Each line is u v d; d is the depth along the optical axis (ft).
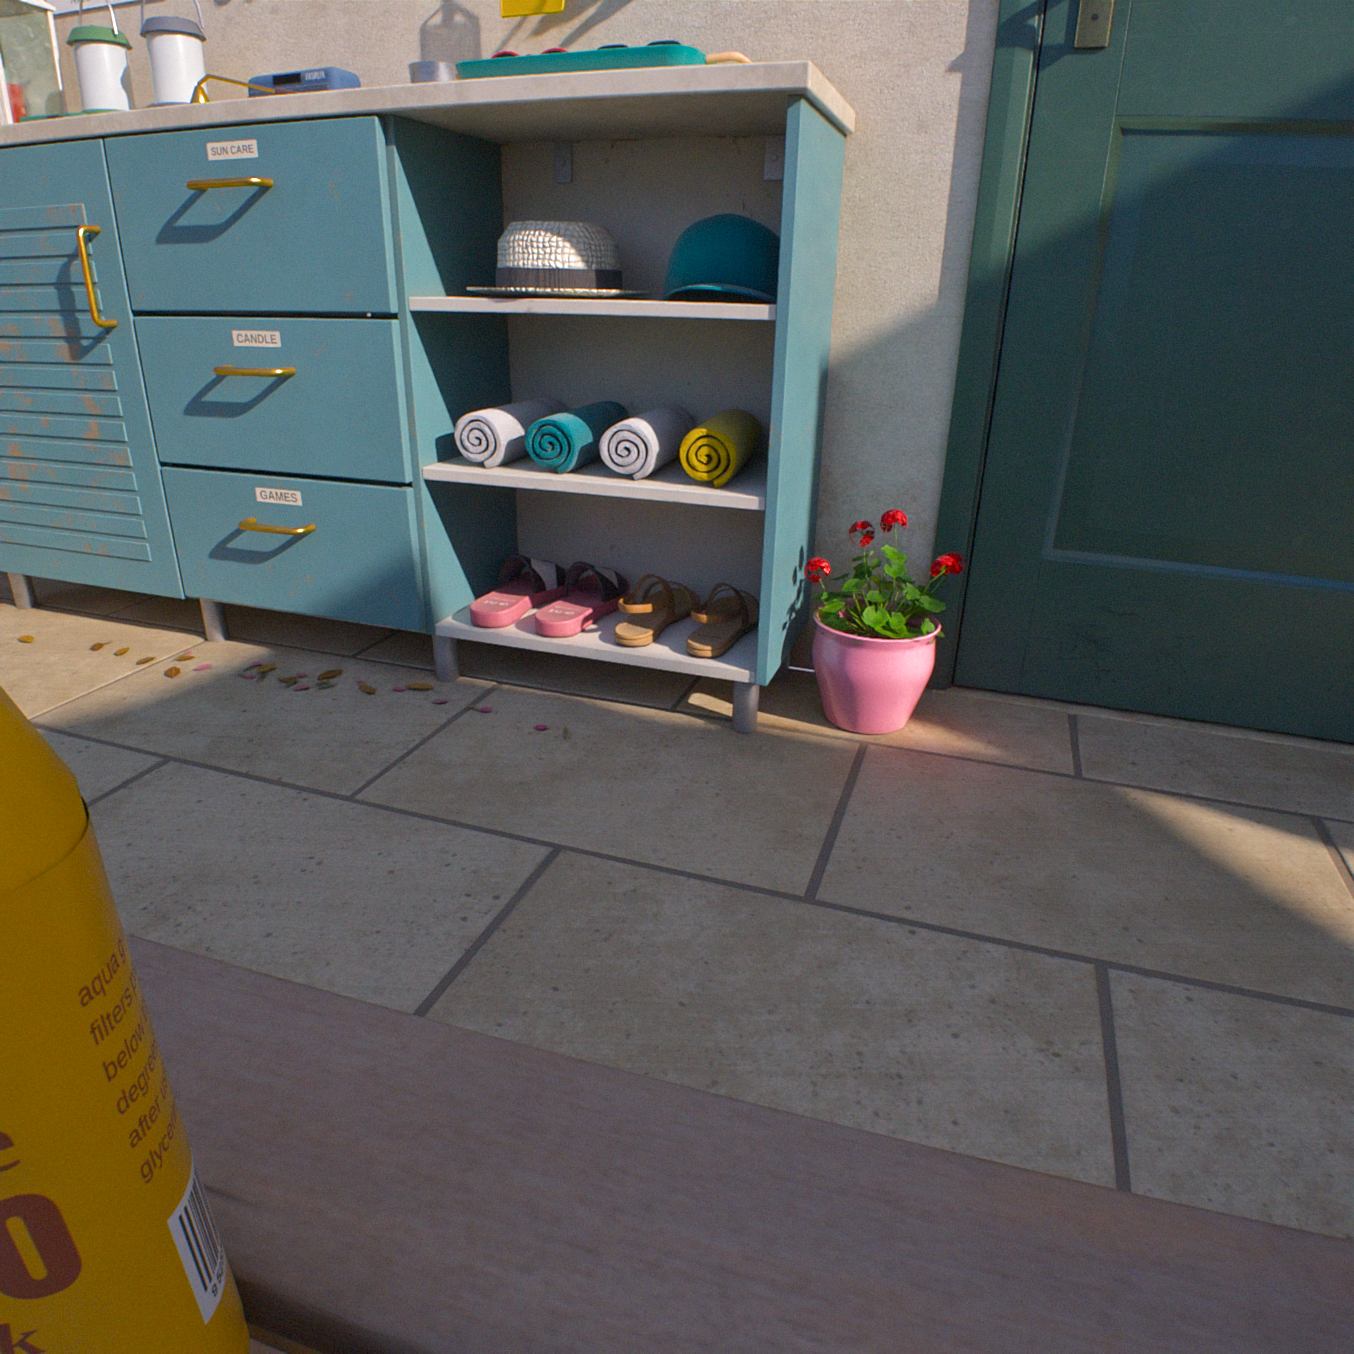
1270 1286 0.503
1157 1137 2.362
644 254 4.652
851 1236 0.535
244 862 3.418
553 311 3.964
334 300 4.199
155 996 0.702
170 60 4.672
